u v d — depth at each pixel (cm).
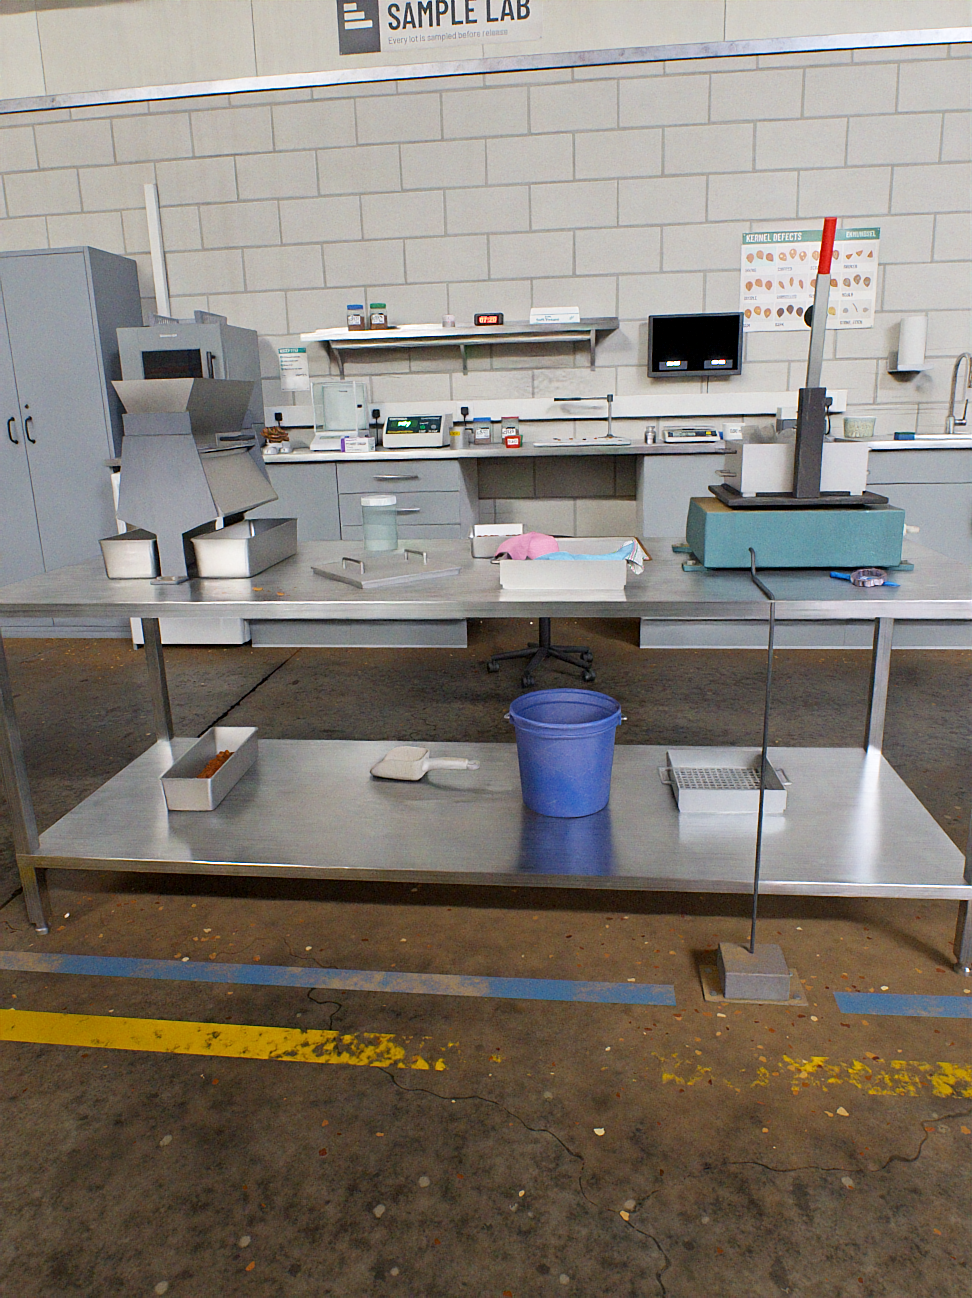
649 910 195.5
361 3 397.8
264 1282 113.5
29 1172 131.1
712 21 384.1
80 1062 153.8
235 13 405.1
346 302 434.2
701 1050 152.7
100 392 414.2
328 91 409.5
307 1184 128.2
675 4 384.0
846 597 151.8
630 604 154.4
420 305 430.5
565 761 191.7
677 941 183.9
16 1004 169.5
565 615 156.3
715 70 389.2
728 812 196.8
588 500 446.4
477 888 206.6
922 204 393.8
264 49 407.8
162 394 176.5
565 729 188.9
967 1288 109.5
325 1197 126.0
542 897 202.0
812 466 165.7
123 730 316.5
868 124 387.8
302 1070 150.8
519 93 400.8
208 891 208.4
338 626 416.1
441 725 312.4
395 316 433.2
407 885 208.7
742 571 176.9
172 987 173.7
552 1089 145.0
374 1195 126.1
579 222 412.3
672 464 372.6
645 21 387.1
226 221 430.4
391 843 187.5
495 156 408.9
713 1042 154.5
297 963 180.3
